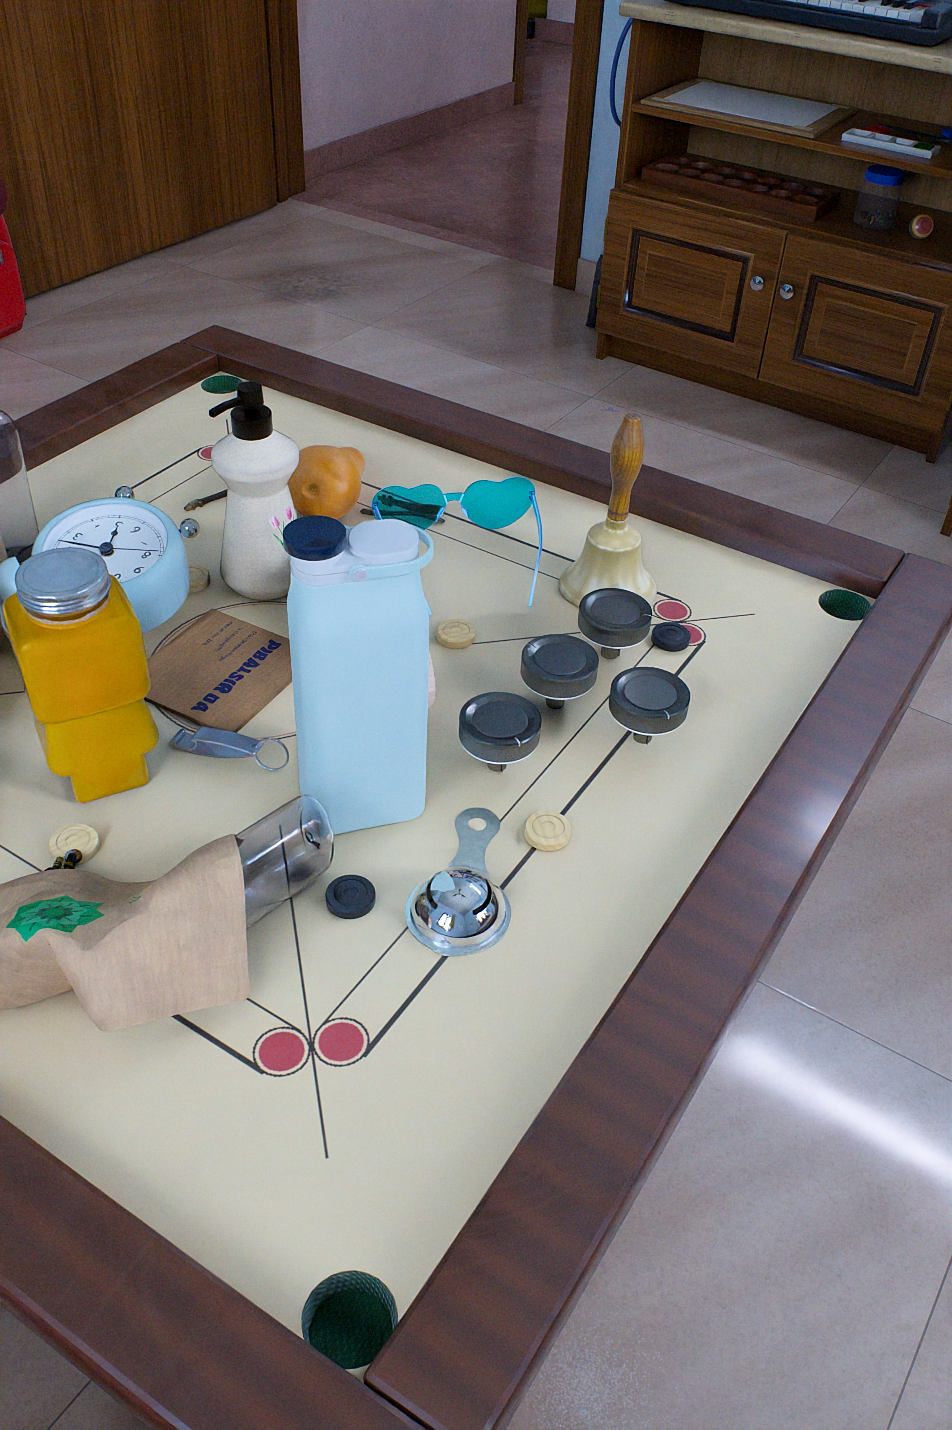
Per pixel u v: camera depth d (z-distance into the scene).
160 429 1.184
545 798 0.808
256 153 3.203
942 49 1.980
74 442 1.149
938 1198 1.184
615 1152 0.591
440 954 0.704
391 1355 0.514
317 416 1.217
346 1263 0.564
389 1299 0.560
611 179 2.759
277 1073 0.640
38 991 0.649
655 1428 1.015
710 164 2.441
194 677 0.885
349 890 0.730
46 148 2.670
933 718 1.755
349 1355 0.548
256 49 3.054
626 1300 1.098
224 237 3.170
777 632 0.962
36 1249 0.543
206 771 0.816
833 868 1.520
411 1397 0.501
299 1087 0.634
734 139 2.530
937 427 2.288
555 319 2.826
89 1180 0.590
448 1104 0.630
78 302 2.807
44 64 2.580
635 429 0.898
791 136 2.176
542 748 0.846
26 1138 0.585
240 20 2.973
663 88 2.396
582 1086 0.619
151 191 2.964
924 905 1.478
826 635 0.962
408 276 3.001
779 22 2.092
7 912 0.660
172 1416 0.492
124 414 1.192
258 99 3.130
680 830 0.790
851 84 2.340
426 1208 0.586
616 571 0.961
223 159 3.116
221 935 0.654
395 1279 0.559
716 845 0.755
